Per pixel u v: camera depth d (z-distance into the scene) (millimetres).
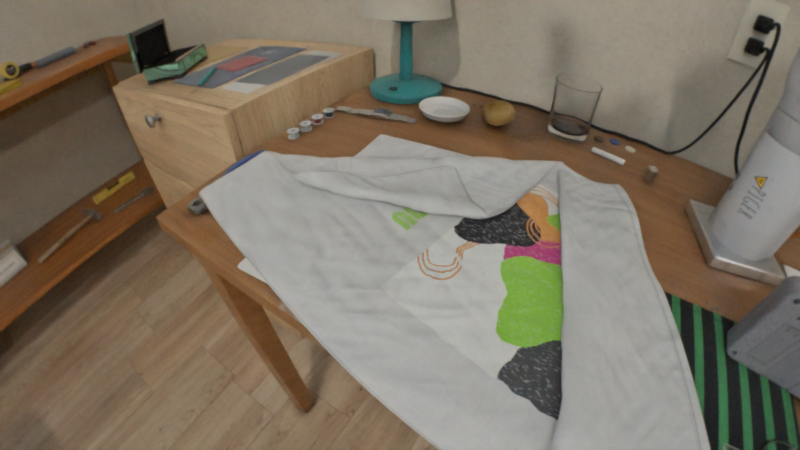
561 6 522
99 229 1142
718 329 255
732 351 229
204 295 1210
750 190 278
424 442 843
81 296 1178
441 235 364
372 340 274
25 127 1024
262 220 387
